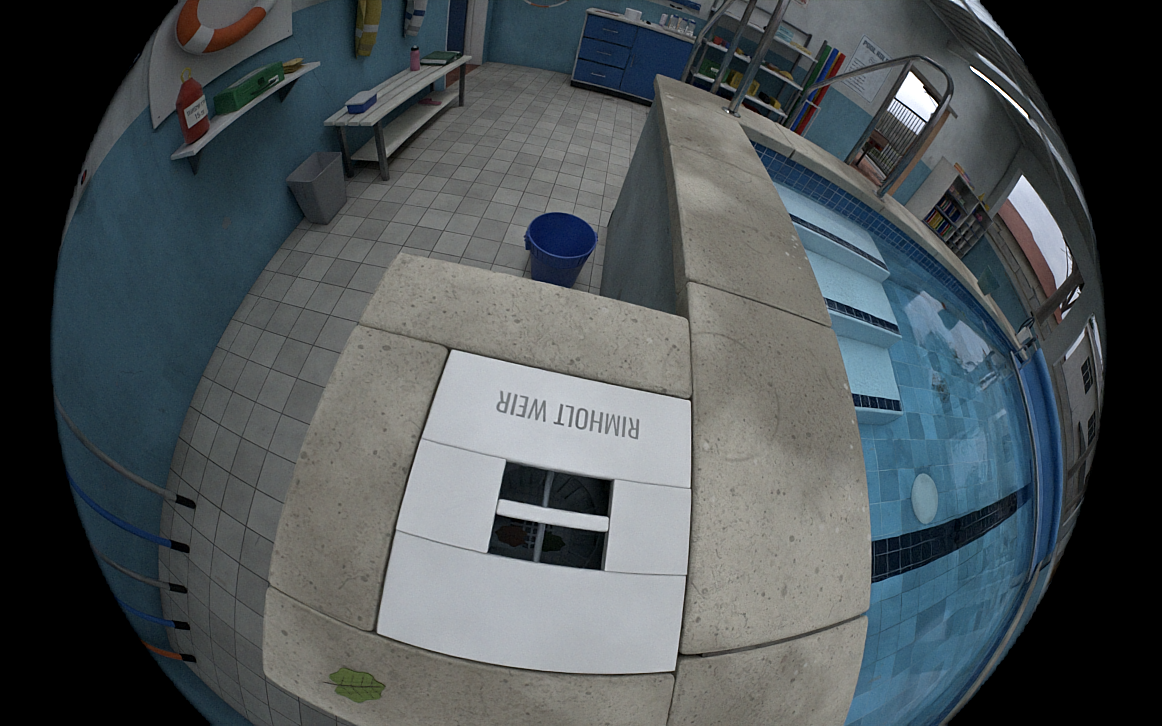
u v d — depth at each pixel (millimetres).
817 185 1119
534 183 1898
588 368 357
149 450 555
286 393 1009
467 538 252
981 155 2108
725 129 877
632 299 882
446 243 1524
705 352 402
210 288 902
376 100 1404
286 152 1124
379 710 145
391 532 241
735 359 407
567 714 182
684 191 592
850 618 254
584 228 1412
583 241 1447
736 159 755
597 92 3023
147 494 488
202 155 629
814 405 398
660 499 302
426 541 242
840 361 456
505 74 2926
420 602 214
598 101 2866
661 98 909
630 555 270
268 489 825
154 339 608
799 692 198
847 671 207
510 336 358
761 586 268
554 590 243
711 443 341
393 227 1516
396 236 1489
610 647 223
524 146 2115
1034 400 1213
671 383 369
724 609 252
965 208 2754
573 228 1443
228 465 803
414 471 270
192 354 842
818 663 218
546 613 231
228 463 806
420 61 1799
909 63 709
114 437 344
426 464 275
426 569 230
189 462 730
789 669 216
